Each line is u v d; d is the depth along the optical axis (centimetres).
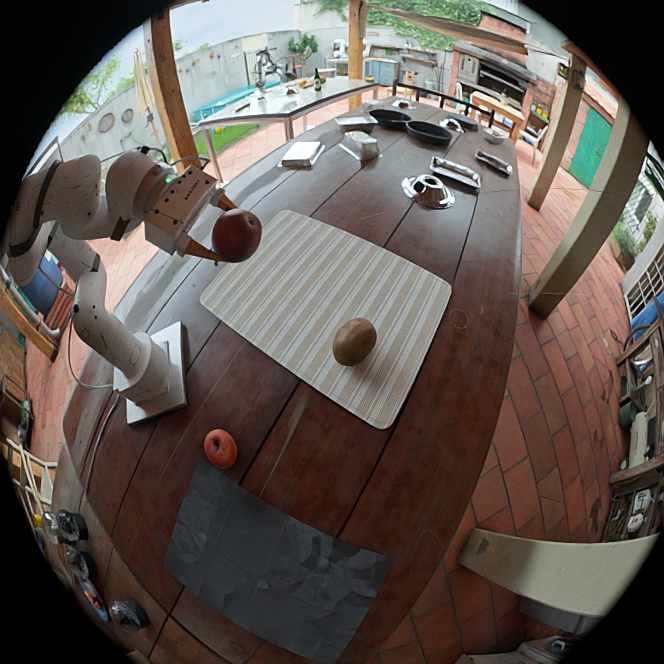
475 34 94.0
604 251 208.2
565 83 71.5
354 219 71.3
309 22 340.6
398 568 35.4
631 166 31.7
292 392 50.2
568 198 258.6
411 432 46.7
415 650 66.9
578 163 293.1
